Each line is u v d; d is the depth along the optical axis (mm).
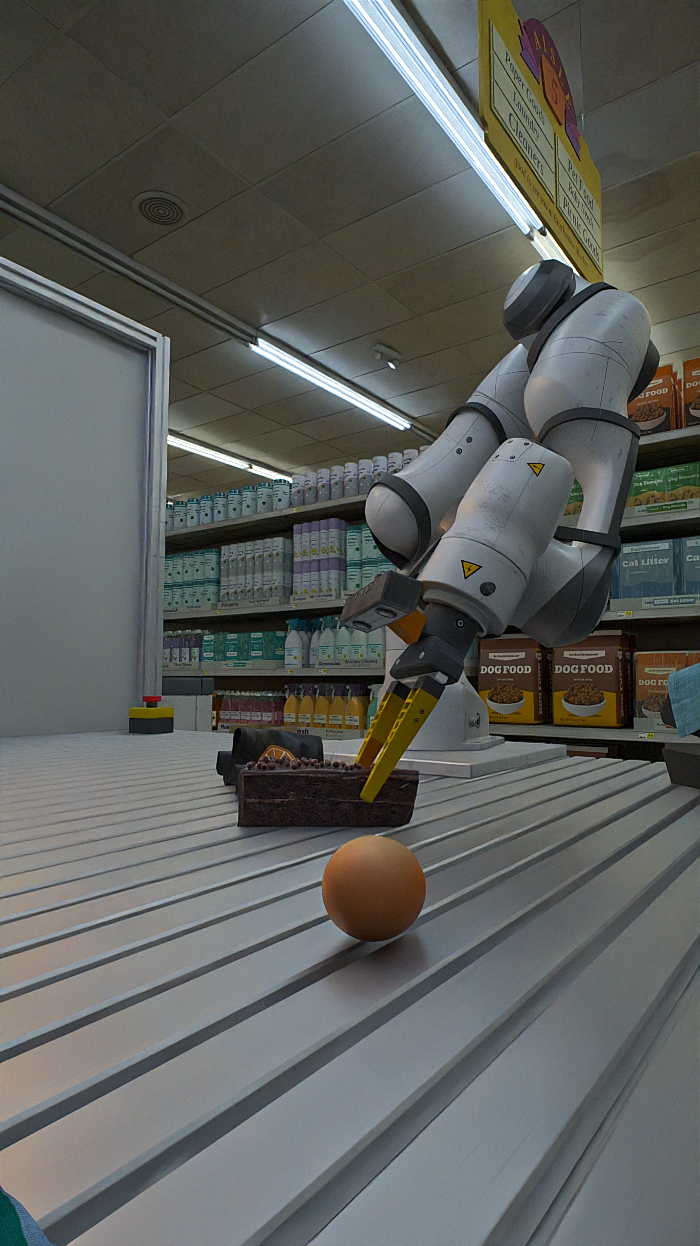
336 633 3994
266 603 4271
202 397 7140
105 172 3971
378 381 6750
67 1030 237
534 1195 161
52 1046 219
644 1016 241
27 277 1442
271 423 7863
